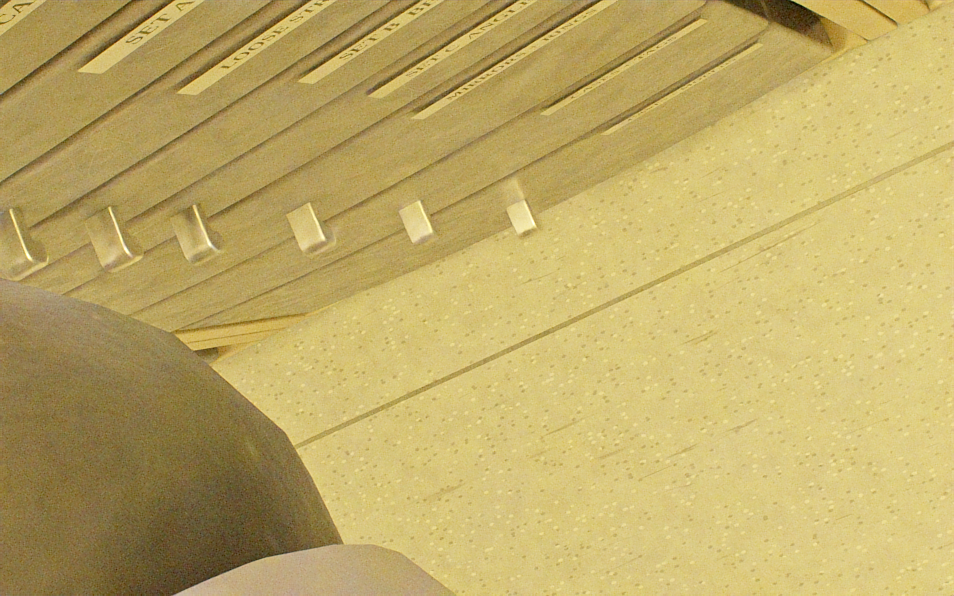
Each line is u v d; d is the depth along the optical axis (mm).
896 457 1147
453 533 1285
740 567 1196
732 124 1182
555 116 835
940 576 1138
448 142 785
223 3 481
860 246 1150
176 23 478
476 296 1267
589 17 685
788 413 1177
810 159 1161
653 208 1208
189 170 634
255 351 1346
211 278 881
